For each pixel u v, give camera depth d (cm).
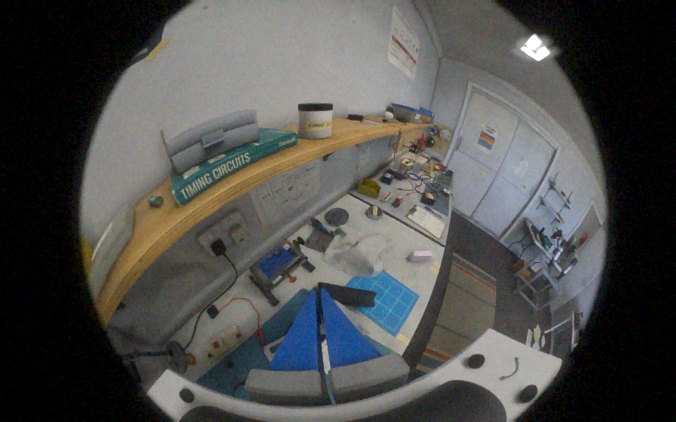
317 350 5.2
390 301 44.7
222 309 34.8
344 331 6.3
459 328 96.4
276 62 21.3
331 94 41.2
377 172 108.1
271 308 39.6
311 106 21.6
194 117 15.6
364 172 94.9
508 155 121.8
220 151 15.0
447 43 60.3
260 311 38.1
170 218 9.6
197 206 11.4
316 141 25.5
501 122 103.7
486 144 139.3
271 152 20.1
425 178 108.2
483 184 172.7
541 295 86.0
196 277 30.2
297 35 18.2
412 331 37.0
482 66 65.1
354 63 37.9
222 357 22.9
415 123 77.2
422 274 52.5
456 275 141.7
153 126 8.3
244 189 16.1
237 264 44.7
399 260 56.9
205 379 13.7
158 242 7.7
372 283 49.3
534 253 125.8
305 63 26.8
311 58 26.6
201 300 33.3
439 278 140.2
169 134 12.6
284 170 20.0
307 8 11.5
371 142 82.0
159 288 17.5
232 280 44.8
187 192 11.1
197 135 11.2
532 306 74.9
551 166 60.6
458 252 166.7
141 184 10.4
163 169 14.5
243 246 44.3
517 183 127.4
